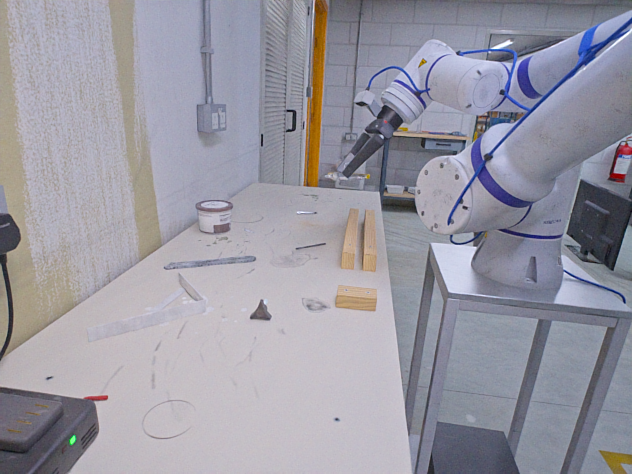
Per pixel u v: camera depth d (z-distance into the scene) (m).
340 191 1.854
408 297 2.639
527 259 0.884
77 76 0.735
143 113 0.963
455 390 1.796
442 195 0.796
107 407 0.527
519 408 1.246
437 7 4.296
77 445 0.441
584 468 1.434
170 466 0.449
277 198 1.666
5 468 0.382
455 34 4.351
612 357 0.843
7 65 0.591
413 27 4.386
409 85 0.896
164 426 0.502
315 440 0.493
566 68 0.737
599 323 0.826
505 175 0.683
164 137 1.075
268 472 0.448
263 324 0.739
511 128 0.629
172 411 0.526
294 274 0.955
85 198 0.787
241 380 0.590
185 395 0.555
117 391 0.556
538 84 0.794
